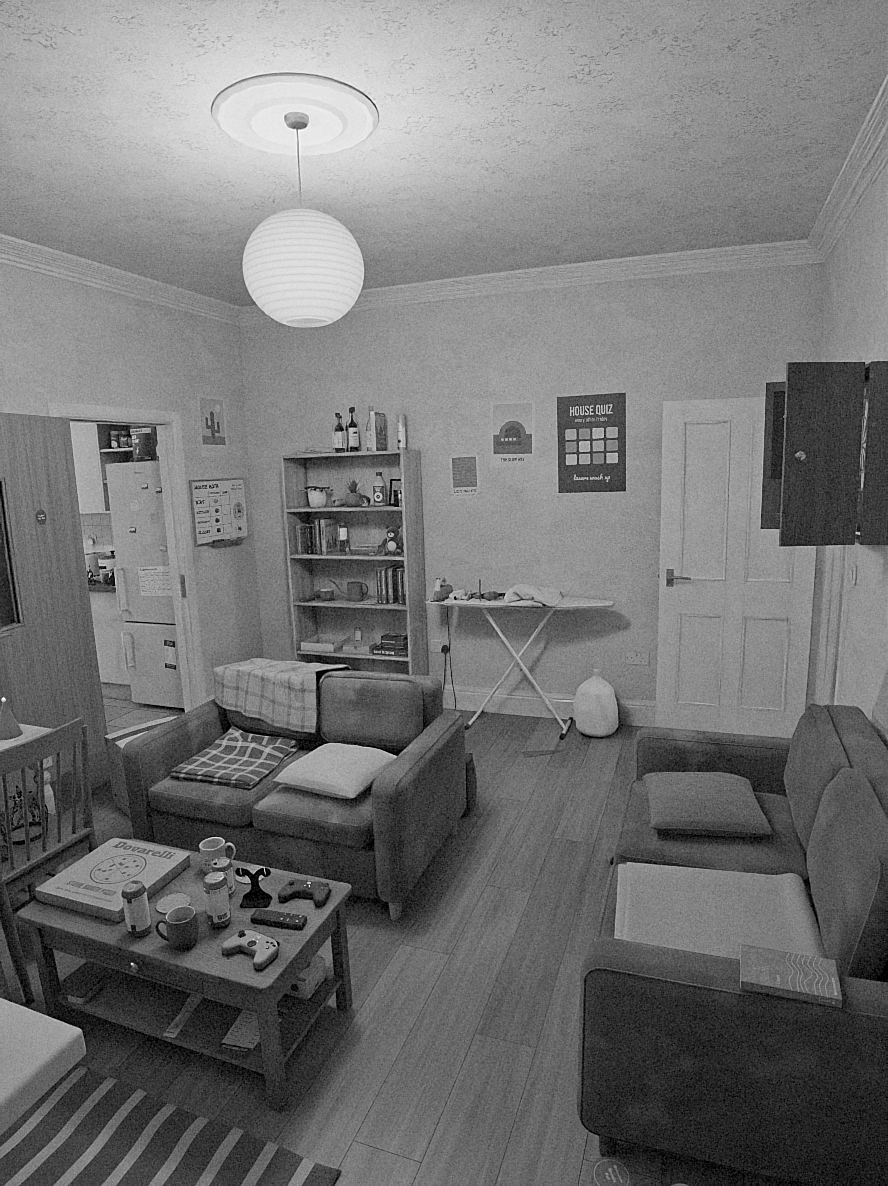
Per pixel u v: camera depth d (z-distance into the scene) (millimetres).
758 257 3750
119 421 3981
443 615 4825
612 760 3970
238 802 2716
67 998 2044
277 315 2260
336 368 4762
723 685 4041
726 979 1441
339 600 4858
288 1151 1675
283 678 3158
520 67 1956
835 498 2339
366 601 4755
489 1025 2087
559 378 4268
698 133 2385
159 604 4855
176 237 3306
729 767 2694
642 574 4313
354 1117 1781
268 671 3251
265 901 2044
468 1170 1626
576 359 4212
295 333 4819
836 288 3332
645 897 1966
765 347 3846
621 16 1717
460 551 4697
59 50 1749
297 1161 1648
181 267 3802
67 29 1663
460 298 4379
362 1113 1793
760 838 2299
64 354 3577
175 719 3133
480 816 3387
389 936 2520
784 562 3819
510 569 4600
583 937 2477
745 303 3839
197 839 2838
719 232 3480
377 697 3028
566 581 4486
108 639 5168
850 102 2145
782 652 3907
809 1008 1368
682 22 1741
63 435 3513
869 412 2278
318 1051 2004
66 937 1980
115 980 2124
